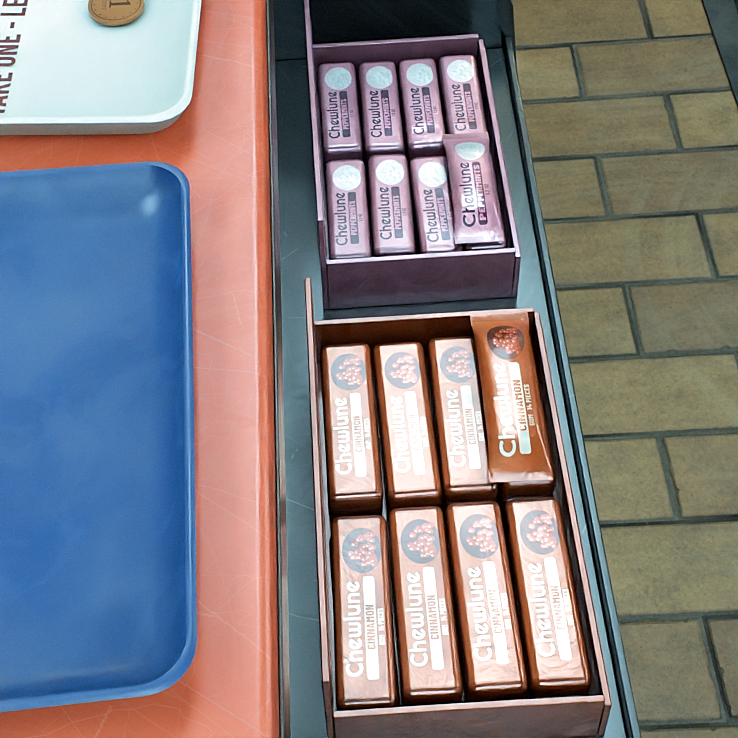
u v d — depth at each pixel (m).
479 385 0.673
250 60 0.479
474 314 0.690
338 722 0.569
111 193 0.432
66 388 0.392
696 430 1.485
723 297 1.596
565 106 1.797
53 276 0.417
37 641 0.345
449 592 0.606
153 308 0.408
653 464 1.460
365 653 0.588
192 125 0.460
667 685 1.313
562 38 1.877
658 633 1.344
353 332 0.697
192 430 0.369
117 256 0.422
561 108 1.795
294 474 0.677
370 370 0.681
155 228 0.427
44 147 0.455
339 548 0.619
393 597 0.622
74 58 0.477
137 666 0.339
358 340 0.702
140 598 0.351
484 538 0.621
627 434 1.484
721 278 1.613
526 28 1.892
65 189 0.431
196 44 0.465
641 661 1.327
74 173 0.429
